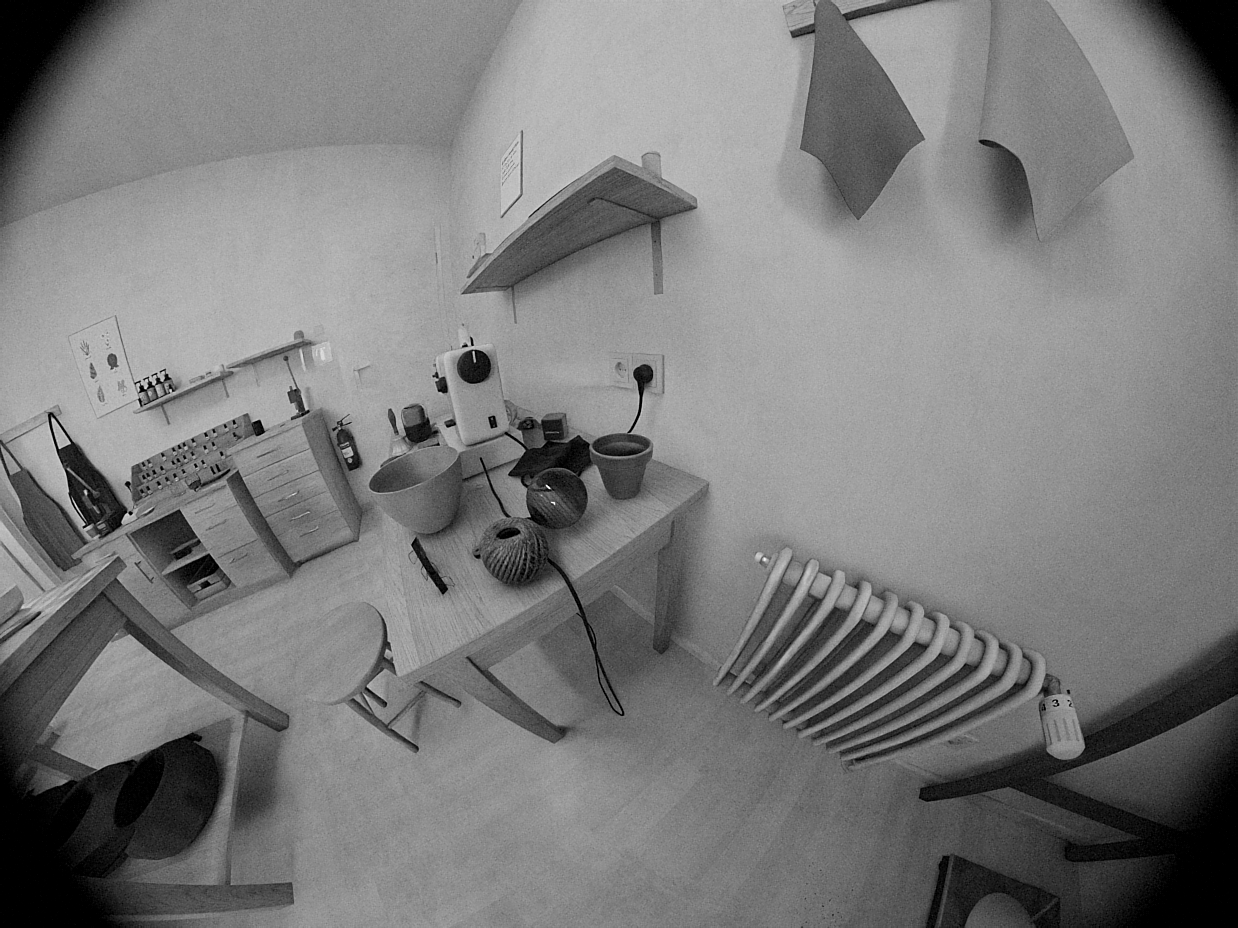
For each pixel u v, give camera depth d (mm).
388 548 361
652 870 189
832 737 314
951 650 159
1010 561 138
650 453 466
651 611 948
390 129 693
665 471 588
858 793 235
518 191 688
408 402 1722
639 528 425
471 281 729
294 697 351
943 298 166
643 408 636
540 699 669
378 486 372
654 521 439
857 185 159
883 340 248
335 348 1210
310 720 317
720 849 219
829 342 308
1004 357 124
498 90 543
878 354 260
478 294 1259
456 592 301
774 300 344
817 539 408
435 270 1533
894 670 237
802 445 390
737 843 225
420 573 322
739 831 254
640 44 203
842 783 282
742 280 367
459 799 310
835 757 360
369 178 868
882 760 210
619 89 301
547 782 413
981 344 145
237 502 589
